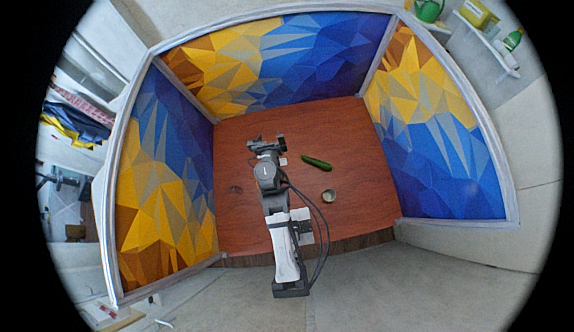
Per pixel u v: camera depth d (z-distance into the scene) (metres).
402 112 0.643
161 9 0.421
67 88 0.365
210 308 0.673
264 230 0.786
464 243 0.616
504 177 0.224
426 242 0.960
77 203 1.558
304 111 0.976
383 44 0.586
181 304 0.667
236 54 0.570
